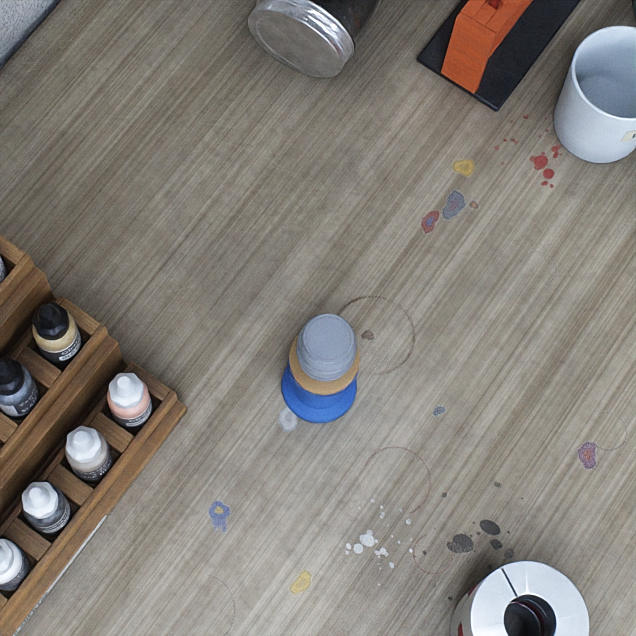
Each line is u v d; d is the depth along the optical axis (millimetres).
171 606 909
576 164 1023
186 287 985
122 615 906
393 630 906
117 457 930
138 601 909
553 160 1024
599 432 954
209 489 935
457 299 985
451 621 907
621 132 965
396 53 1052
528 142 1028
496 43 994
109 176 1013
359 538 926
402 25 1060
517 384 964
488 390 963
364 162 1020
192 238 997
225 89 1039
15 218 1000
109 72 1042
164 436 936
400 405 958
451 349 972
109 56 1047
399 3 1067
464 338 975
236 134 1026
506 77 1041
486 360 970
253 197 1009
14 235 996
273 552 922
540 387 964
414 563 921
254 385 961
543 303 985
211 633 903
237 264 991
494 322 980
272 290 985
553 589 831
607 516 934
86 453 865
